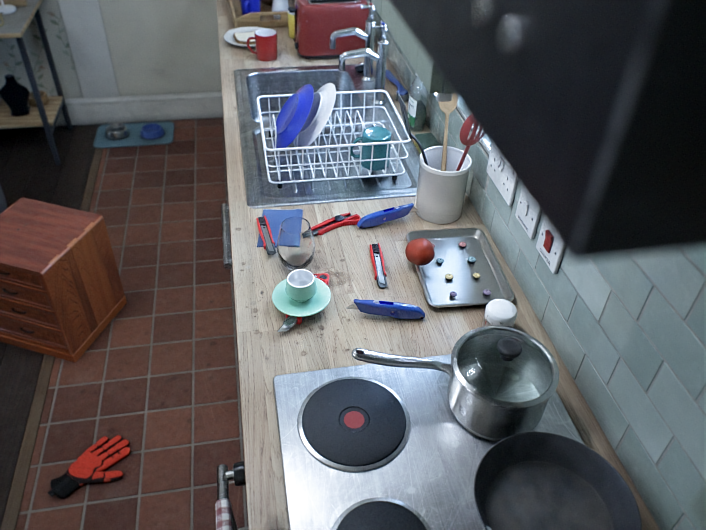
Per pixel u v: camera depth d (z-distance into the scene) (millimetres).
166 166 3403
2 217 2275
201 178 3323
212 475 1999
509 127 283
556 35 235
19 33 2793
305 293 1237
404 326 1267
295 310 1248
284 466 1009
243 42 2350
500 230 1444
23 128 3667
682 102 202
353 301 1318
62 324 2214
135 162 3427
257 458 1025
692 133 211
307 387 1132
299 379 1146
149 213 3068
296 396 1116
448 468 1016
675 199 229
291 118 1670
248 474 1002
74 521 1868
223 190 3244
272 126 1779
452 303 1298
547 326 1257
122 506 1909
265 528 935
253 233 1485
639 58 190
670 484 917
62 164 3383
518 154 276
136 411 2177
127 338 2435
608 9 201
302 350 1208
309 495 972
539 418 1052
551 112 244
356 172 1717
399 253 1446
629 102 198
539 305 1284
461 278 1384
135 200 3148
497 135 297
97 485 1959
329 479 994
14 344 2382
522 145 271
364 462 1010
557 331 1217
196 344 2424
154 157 3469
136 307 2567
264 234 1465
